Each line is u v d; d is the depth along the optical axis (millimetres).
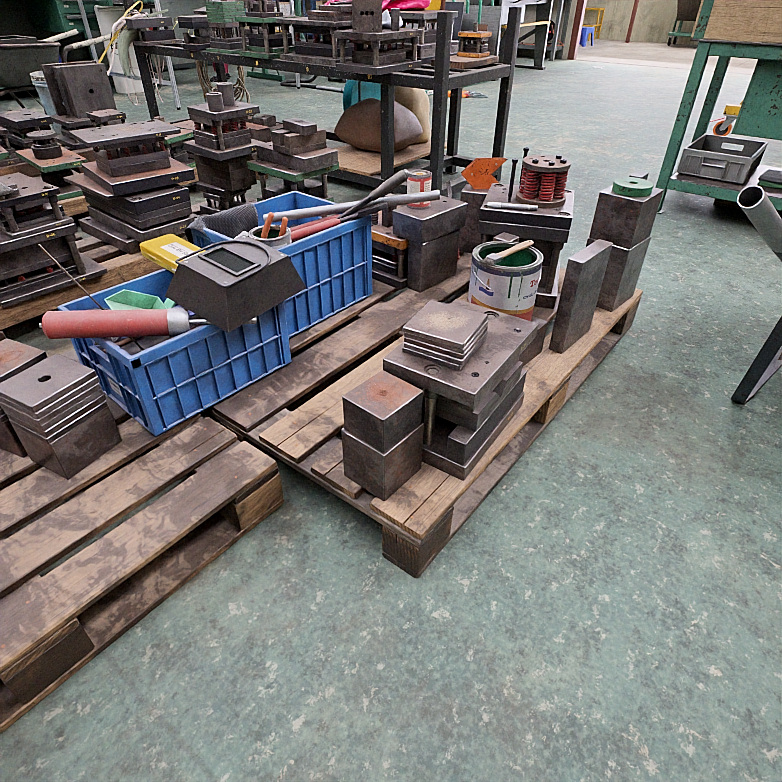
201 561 1081
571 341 1486
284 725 861
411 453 1060
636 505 1224
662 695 900
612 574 1082
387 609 1020
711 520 1191
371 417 953
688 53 8612
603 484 1274
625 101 5234
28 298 1693
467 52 2773
